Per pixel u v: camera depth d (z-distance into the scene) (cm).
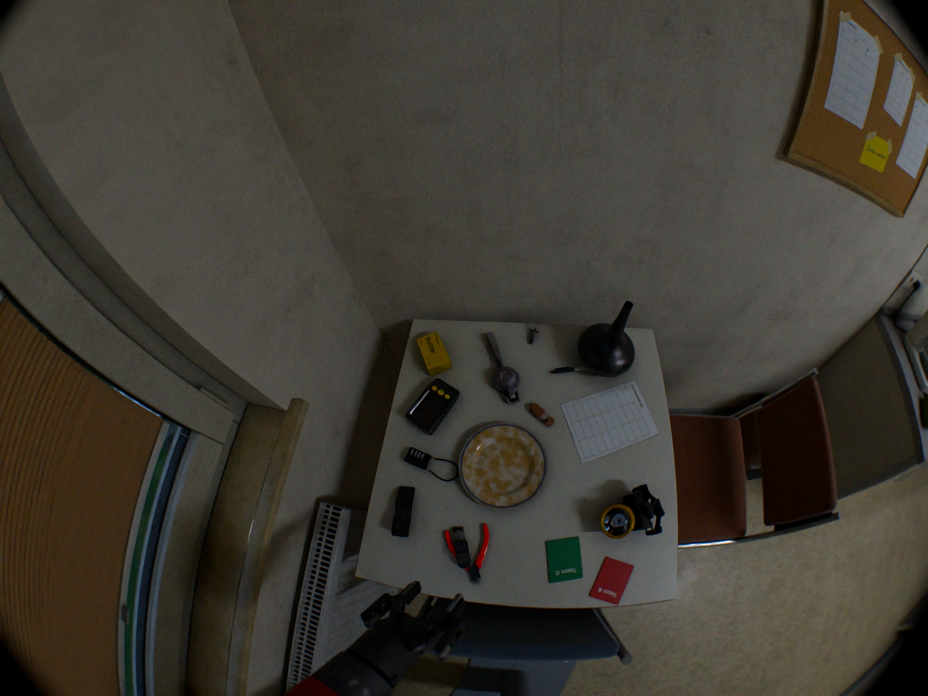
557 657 34.7
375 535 60.0
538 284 77.7
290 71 40.1
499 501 60.0
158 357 40.1
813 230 41.8
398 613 32.3
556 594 48.2
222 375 50.3
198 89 29.8
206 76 30.2
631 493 57.1
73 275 23.4
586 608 45.5
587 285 74.9
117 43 13.6
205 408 48.5
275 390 57.2
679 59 29.6
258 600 43.3
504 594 49.9
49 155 11.6
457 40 35.7
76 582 14.2
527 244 67.8
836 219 36.2
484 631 43.3
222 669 28.1
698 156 41.7
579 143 46.7
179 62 24.5
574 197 55.9
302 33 34.4
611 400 69.9
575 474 62.0
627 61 32.9
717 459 76.5
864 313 50.8
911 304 33.8
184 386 43.9
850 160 24.0
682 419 86.9
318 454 71.6
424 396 75.4
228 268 44.2
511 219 63.0
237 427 58.9
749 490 100.3
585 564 50.7
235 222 44.3
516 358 80.6
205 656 29.1
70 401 22.6
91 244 22.1
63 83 9.3
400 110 46.6
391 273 82.4
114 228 23.3
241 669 28.9
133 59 17.2
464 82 41.4
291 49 36.7
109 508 25.5
